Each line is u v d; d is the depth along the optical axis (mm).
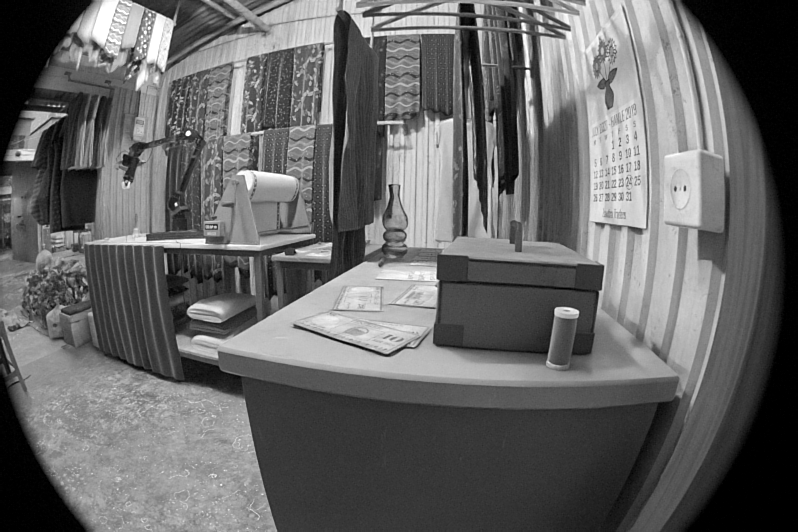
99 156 1849
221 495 969
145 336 1661
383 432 329
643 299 392
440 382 296
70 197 1834
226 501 945
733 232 153
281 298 1460
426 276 736
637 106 368
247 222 1436
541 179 1076
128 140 2261
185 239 1723
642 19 297
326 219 2155
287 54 2136
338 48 851
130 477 907
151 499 839
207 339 1652
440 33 1933
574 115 690
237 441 1310
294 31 2204
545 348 340
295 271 2507
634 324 411
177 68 2457
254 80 2210
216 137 2347
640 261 405
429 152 2199
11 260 5791
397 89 2058
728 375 145
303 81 2157
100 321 1773
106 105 1778
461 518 333
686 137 274
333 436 342
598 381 270
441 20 2009
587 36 518
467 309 356
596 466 291
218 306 1642
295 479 367
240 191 1420
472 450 314
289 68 2154
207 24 2199
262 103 2288
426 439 322
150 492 871
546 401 280
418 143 2202
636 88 359
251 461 1194
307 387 323
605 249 541
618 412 278
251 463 1182
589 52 507
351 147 924
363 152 1002
